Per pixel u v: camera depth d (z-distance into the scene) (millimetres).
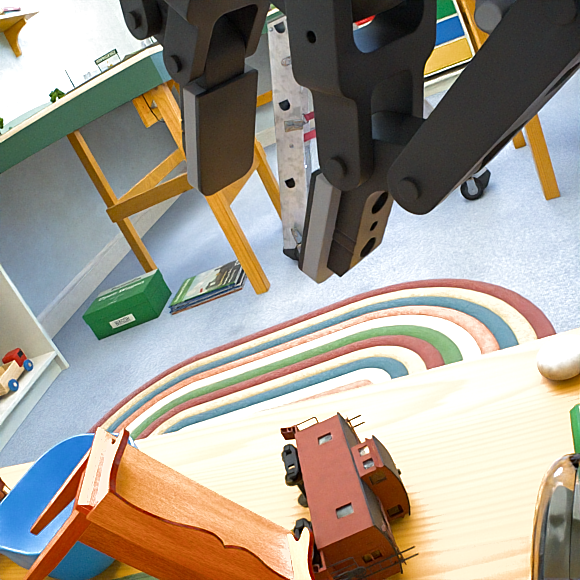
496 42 84
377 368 1307
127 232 2625
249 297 1972
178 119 1696
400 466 302
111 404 1725
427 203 113
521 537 233
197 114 155
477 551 237
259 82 4047
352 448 277
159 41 155
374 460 260
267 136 4225
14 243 2508
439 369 358
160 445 420
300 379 1403
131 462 211
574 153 1839
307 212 144
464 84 93
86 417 1721
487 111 92
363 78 110
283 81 1764
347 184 127
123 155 3563
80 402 1833
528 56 82
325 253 152
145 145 3850
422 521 264
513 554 227
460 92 94
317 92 117
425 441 310
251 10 144
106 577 318
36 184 2748
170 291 2345
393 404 349
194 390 1569
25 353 2149
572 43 76
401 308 1473
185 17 126
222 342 1765
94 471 193
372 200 136
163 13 147
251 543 220
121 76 1633
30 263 2571
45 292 2613
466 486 271
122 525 180
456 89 94
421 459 300
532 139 1558
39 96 2887
